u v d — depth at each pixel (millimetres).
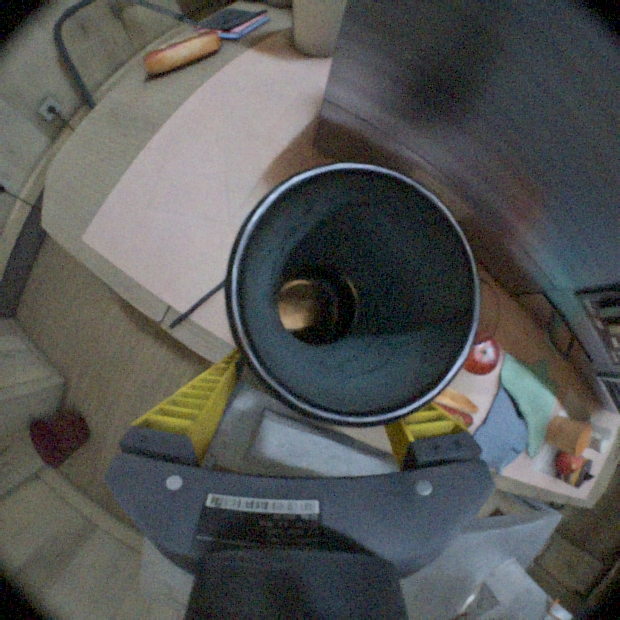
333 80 189
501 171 182
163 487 61
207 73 299
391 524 55
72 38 323
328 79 190
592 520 809
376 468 800
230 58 305
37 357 781
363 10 104
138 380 924
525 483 367
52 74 376
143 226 284
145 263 283
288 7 326
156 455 80
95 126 269
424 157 230
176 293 289
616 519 610
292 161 314
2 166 420
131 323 928
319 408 60
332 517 58
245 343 57
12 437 502
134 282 281
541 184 161
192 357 964
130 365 921
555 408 379
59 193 260
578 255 188
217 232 298
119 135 277
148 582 219
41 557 322
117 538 733
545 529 343
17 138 420
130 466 65
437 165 230
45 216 255
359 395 74
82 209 268
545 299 291
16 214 591
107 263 275
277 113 313
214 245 297
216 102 301
